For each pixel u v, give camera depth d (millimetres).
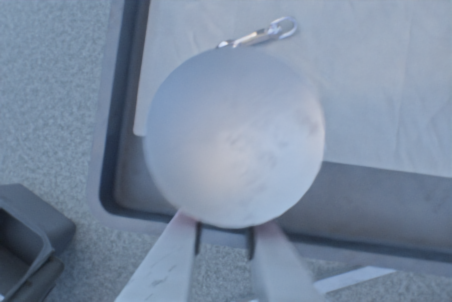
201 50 361
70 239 1181
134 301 97
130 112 366
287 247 134
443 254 346
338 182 356
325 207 357
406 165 352
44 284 823
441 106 350
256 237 139
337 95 355
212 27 361
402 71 351
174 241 130
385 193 354
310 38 355
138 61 366
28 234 1195
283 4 357
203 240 325
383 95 353
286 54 357
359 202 355
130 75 365
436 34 350
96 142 329
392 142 352
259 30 337
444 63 349
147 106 364
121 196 366
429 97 350
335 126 355
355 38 354
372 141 353
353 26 354
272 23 343
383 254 318
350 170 355
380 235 354
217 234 324
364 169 355
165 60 363
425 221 352
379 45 353
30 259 1195
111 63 328
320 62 354
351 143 354
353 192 355
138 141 366
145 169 366
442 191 351
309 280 115
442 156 350
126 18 339
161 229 327
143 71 365
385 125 353
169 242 129
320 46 354
